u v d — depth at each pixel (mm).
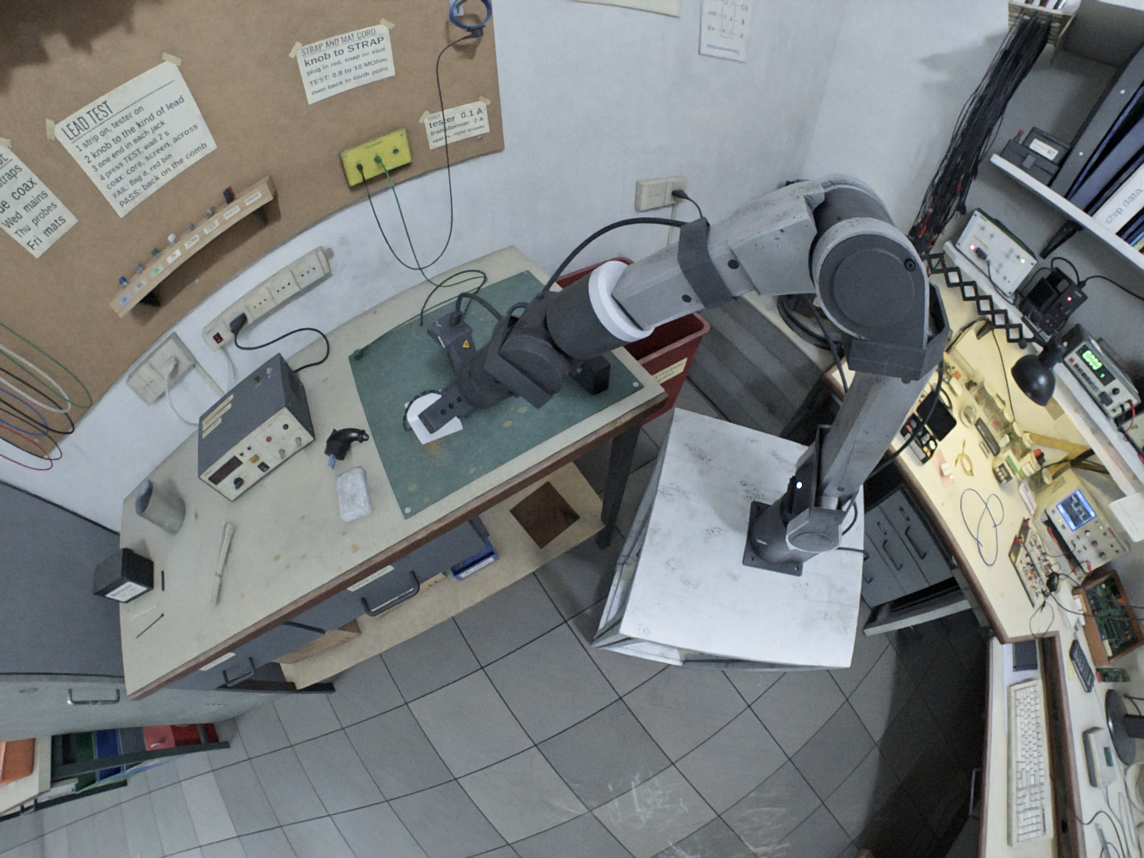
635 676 1164
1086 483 466
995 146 386
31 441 228
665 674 1163
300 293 608
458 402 407
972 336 799
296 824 709
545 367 298
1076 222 262
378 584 574
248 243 439
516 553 1140
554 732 1065
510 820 868
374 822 795
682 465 518
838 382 828
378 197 565
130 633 347
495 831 837
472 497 533
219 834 571
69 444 321
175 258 307
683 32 488
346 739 981
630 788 941
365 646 974
